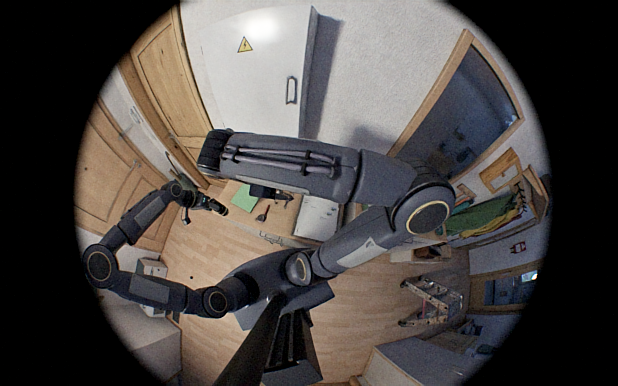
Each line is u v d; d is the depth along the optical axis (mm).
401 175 115
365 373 615
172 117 558
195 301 192
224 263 1222
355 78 289
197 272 1081
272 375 102
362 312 1150
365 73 264
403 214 122
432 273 1421
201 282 1038
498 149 184
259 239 1432
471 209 553
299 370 118
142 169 643
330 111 423
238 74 241
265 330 166
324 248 279
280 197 342
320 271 284
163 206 214
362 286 1312
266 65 223
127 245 452
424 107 269
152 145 707
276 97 318
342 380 599
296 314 388
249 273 460
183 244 1184
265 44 166
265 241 1433
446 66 119
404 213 121
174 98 412
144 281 92
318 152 126
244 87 285
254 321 362
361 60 230
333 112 424
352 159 122
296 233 701
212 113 470
